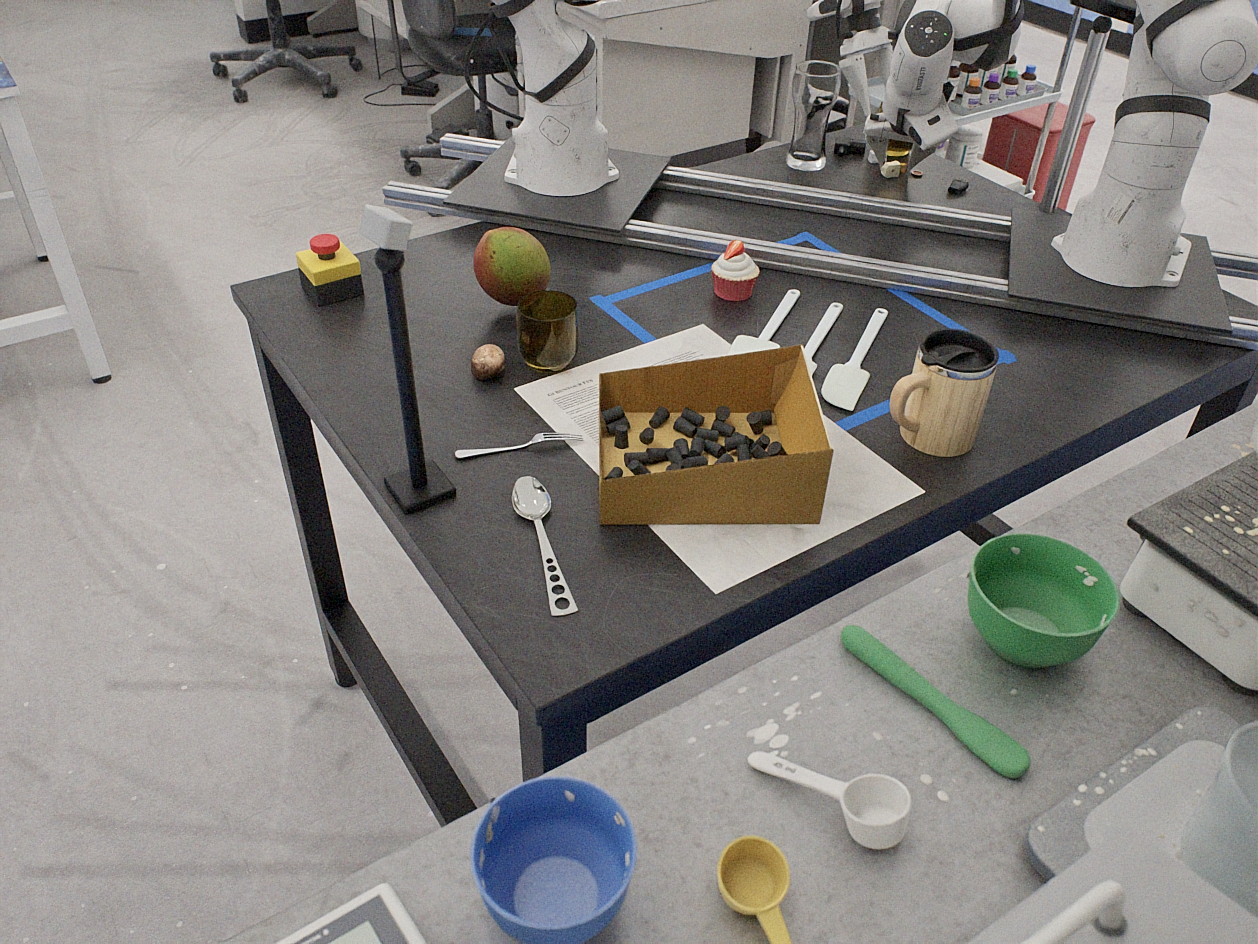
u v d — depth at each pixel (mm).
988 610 882
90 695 1973
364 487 1248
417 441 1103
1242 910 573
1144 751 827
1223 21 1220
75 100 4318
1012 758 833
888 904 747
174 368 2823
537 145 1638
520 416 1267
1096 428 1281
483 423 1254
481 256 1366
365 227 954
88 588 2186
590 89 1601
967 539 2378
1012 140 3520
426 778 1594
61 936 1615
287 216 3546
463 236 1629
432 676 2030
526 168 1669
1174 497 945
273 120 4205
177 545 2293
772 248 1560
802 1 3047
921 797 816
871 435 1257
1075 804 789
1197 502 939
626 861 712
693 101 3077
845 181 1830
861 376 1342
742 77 3129
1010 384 1350
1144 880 594
